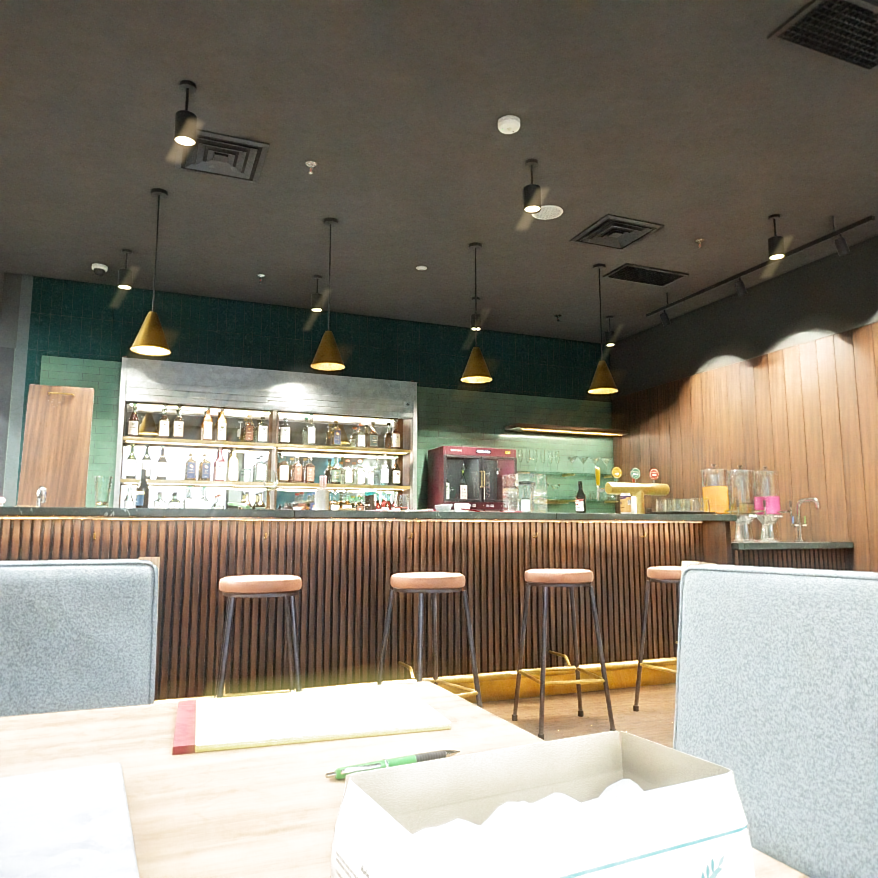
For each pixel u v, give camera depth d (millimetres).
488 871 351
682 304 6379
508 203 4425
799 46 2980
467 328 7087
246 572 3646
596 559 4456
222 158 3861
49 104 3401
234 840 516
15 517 3226
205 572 3571
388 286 5907
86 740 766
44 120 3532
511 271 5572
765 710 882
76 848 461
